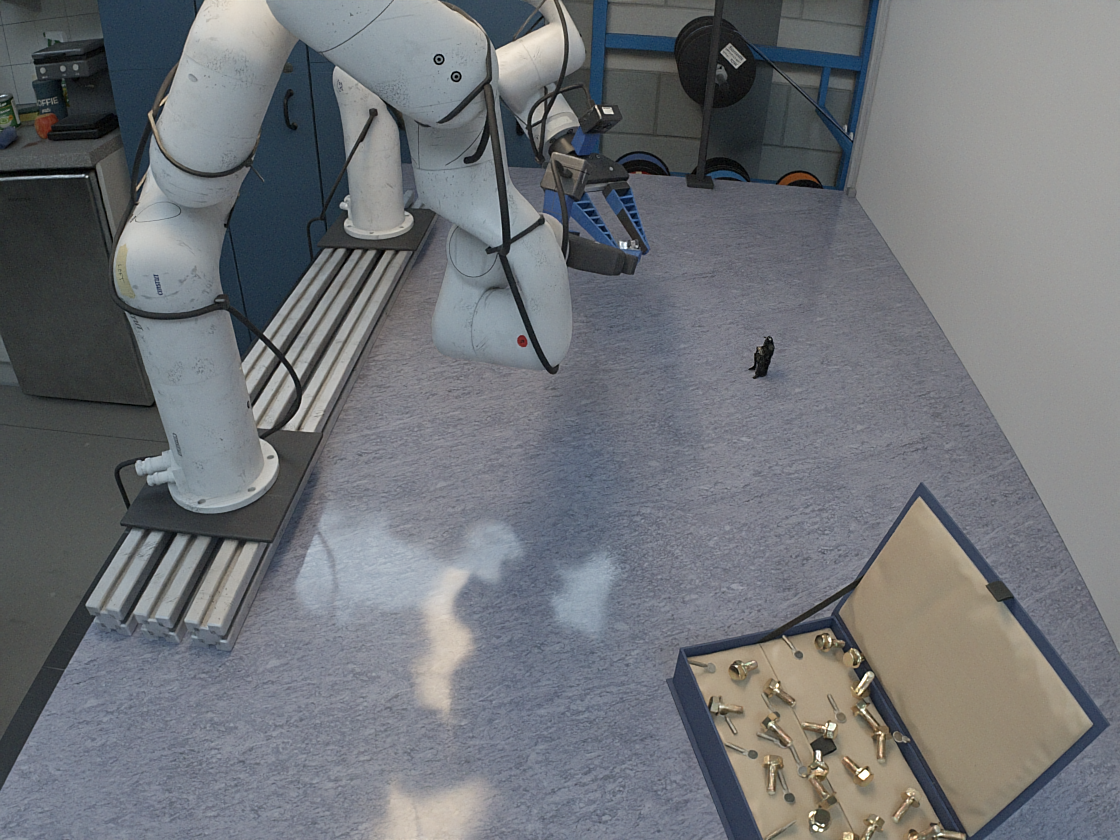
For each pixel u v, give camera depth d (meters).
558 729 0.673
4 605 1.823
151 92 1.941
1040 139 0.947
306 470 0.875
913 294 1.371
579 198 0.854
